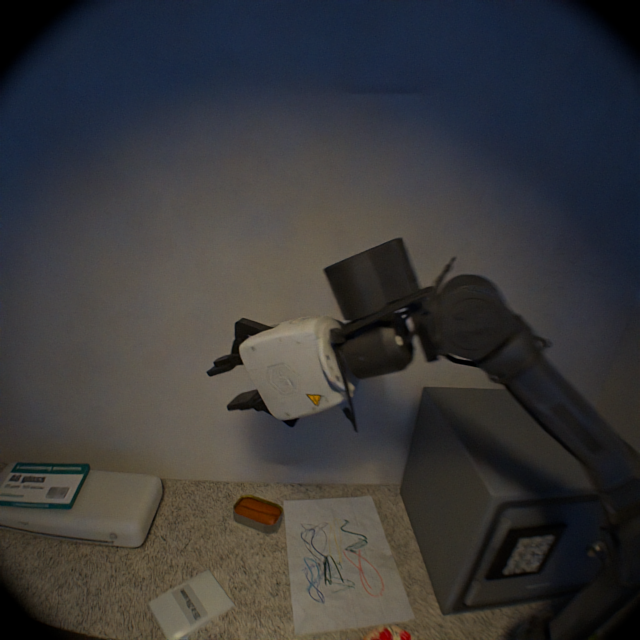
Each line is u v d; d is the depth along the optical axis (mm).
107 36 519
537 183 670
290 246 674
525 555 524
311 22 545
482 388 782
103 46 524
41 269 643
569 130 638
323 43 559
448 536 597
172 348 724
